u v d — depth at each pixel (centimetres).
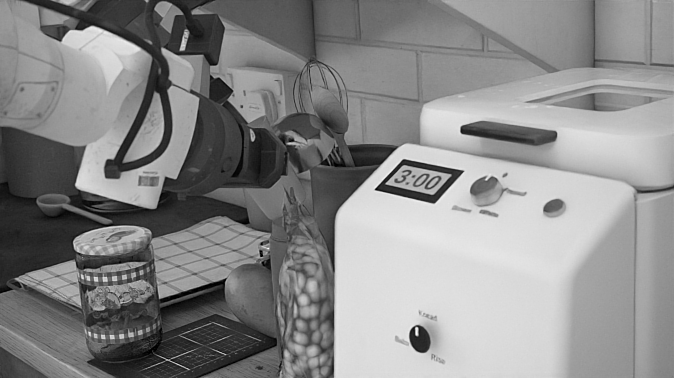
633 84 95.3
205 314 132.2
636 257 75.6
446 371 79.9
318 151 121.8
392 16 142.7
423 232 80.5
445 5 103.2
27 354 128.0
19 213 184.5
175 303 136.7
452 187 83.1
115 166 79.2
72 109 71.3
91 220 177.4
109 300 115.3
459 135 88.1
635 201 74.3
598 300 73.2
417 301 81.4
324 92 122.4
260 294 120.8
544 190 77.8
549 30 113.1
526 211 76.8
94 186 81.1
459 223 79.2
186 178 88.7
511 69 128.7
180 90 83.1
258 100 159.9
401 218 82.9
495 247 75.3
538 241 73.7
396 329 83.6
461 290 77.6
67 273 141.6
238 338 123.2
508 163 82.3
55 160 192.0
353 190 132.5
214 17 95.3
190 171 88.4
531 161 82.8
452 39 135.2
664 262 77.2
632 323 76.4
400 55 143.1
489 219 78.0
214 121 88.9
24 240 168.4
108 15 109.8
